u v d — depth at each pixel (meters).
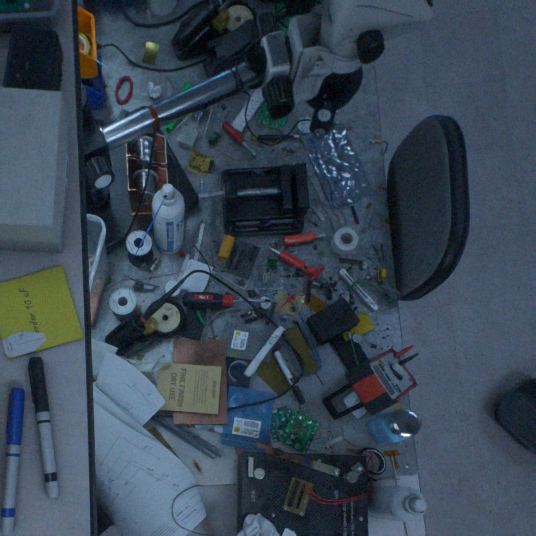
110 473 0.937
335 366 1.096
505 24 2.118
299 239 1.118
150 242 1.074
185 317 1.089
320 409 1.083
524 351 1.934
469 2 2.132
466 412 1.903
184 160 1.163
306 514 0.969
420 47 2.107
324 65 0.907
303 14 0.849
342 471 0.981
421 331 1.946
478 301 1.961
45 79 0.495
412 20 0.825
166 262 1.130
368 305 1.112
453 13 2.126
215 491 1.061
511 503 1.857
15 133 0.457
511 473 1.872
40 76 0.495
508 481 1.868
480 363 1.928
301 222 1.128
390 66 2.096
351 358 1.092
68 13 0.540
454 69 2.093
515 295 1.964
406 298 1.137
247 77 0.914
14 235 0.466
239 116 1.174
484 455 1.881
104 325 1.110
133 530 0.991
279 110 0.939
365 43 0.833
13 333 0.491
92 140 0.876
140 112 0.899
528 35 2.111
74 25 0.541
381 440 1.042
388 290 1.119
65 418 0.482
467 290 1.968
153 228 1.135
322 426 1.078
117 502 0.971
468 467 1.875
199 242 1.135
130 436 0.903
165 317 1.099
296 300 1.115
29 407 0.484
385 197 1.149
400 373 0.995
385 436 1.011
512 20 2.120
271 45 0.899
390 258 1.129
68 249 0.505
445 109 2.070
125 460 0.919
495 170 2.034
